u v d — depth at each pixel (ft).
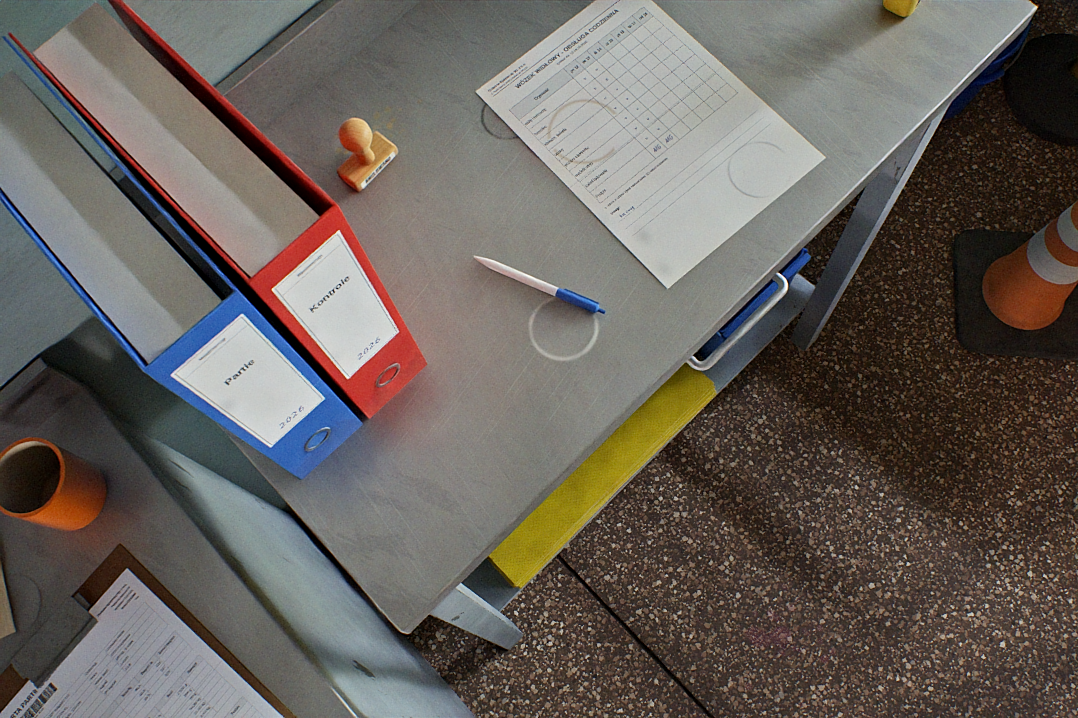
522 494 2.883
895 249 6.759
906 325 6.576
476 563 2.885
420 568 2.833
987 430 6.309
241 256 2.072
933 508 6.172
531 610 6.130
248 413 2.398
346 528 2.885
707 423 6.446
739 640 5.991
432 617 6.157
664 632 6.035
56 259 2.106
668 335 3.015
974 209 6.818
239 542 4.037
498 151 3.267
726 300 3.040
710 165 3.194
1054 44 7.039
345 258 2.221
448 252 3.158
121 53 2.267
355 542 2.870
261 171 2.137
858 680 5.871
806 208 3.124
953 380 6.432
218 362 2.134
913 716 5.784
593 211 3.168
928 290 6.646
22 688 3.266
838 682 5.875
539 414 2.959
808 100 3.251
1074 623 5.887
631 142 3.241
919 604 5.990
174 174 2.149
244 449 2.986
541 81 3.342
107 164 3.024
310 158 3.306
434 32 3.439
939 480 6.226
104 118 2.211
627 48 3.362
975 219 6.793
